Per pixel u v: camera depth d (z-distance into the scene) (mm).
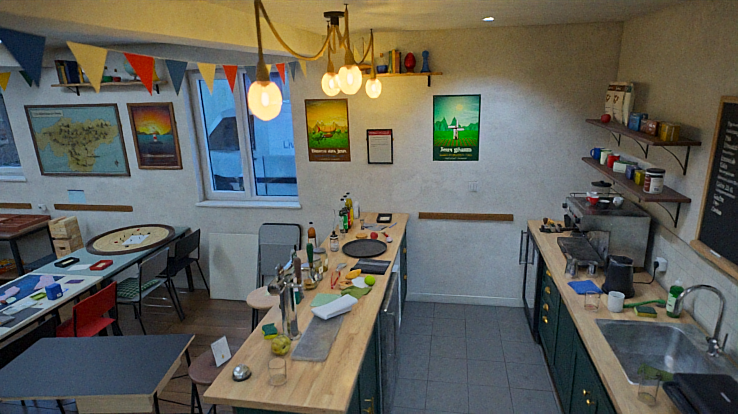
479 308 4273
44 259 4640
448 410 2987
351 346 2139
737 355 1997
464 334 3853
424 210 4167
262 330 2267
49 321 2777
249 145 4417
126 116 4417
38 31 3011
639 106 3125
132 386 2201
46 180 4802
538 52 3615
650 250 2892
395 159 4074
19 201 4945
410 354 3600
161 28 1760
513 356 3535
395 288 3017
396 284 3068
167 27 1797
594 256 2993
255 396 1820
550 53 3602
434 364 3466
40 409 3112
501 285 4250
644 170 2799
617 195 3490
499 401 3055
